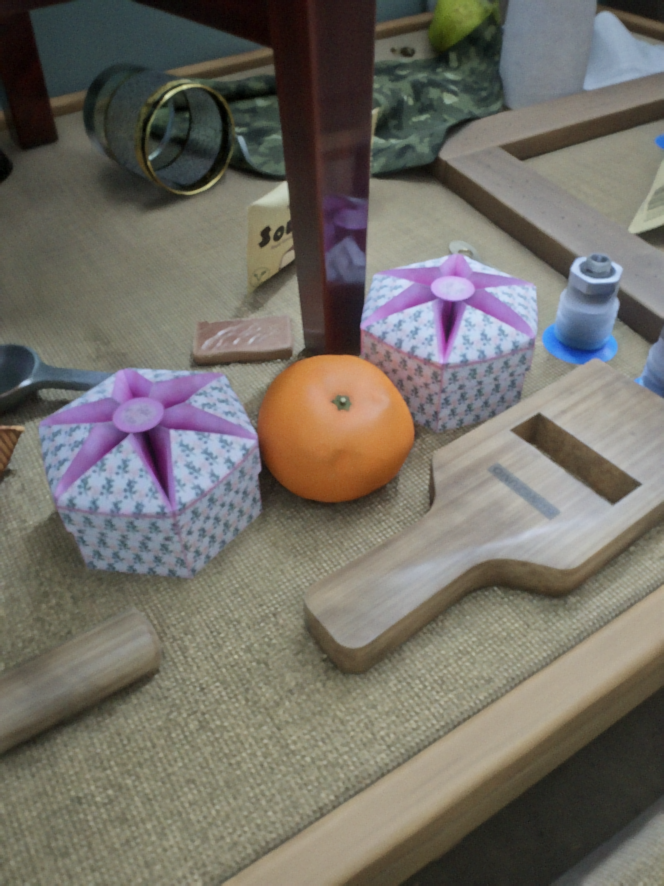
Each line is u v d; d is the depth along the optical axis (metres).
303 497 0.327
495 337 0.342
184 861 0.232
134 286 0.471
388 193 0.551
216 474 0.291
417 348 0.342
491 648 0.282
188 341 0.427
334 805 0.245
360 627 0.268
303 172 0.335
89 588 0.308
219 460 0.293
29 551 0.322
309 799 0.245
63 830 0.239
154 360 0.416
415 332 0.345
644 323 0.411
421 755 0.245
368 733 0.260
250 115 0.663
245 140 0.623
